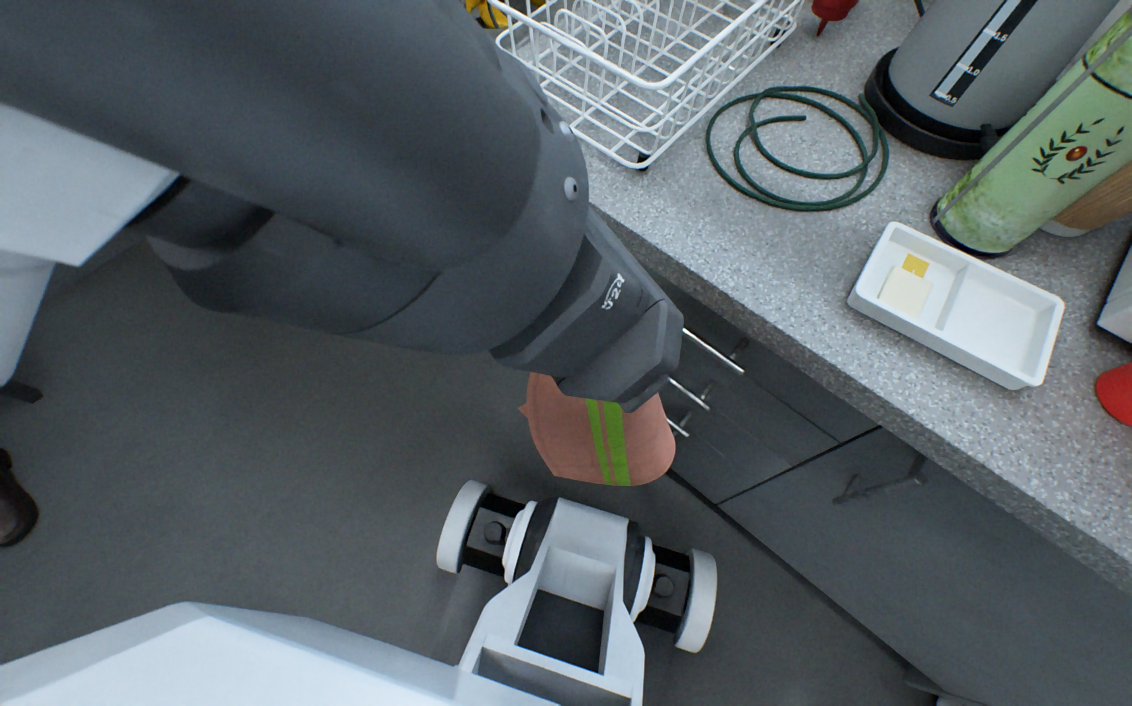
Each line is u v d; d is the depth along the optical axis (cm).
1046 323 45.1
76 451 130.0
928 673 95.7
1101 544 38.8
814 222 52.3
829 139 57.7
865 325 46.9
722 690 108.8
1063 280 49.4
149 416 134.3
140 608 114.4
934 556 64.3
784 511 87.3
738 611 115.5
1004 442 42.1
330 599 115.6
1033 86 49.9
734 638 113.1
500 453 131.0
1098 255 50.8
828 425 59.7
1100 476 41.0
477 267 11.2
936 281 48.7
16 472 127.4
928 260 49.7
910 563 69.9
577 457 44.5
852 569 85.1
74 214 6.3
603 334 17.8
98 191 6.4
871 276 48.9
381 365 141.6
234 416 134.6
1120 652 52.8
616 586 54.2
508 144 6.9
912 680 106.9
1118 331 44.7
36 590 115.7
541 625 52.8
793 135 57.9
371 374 140.4
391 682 9.3
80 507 123.9
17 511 119.7
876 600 87.6
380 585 117.0
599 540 63.0
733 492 97.9
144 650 8.8
